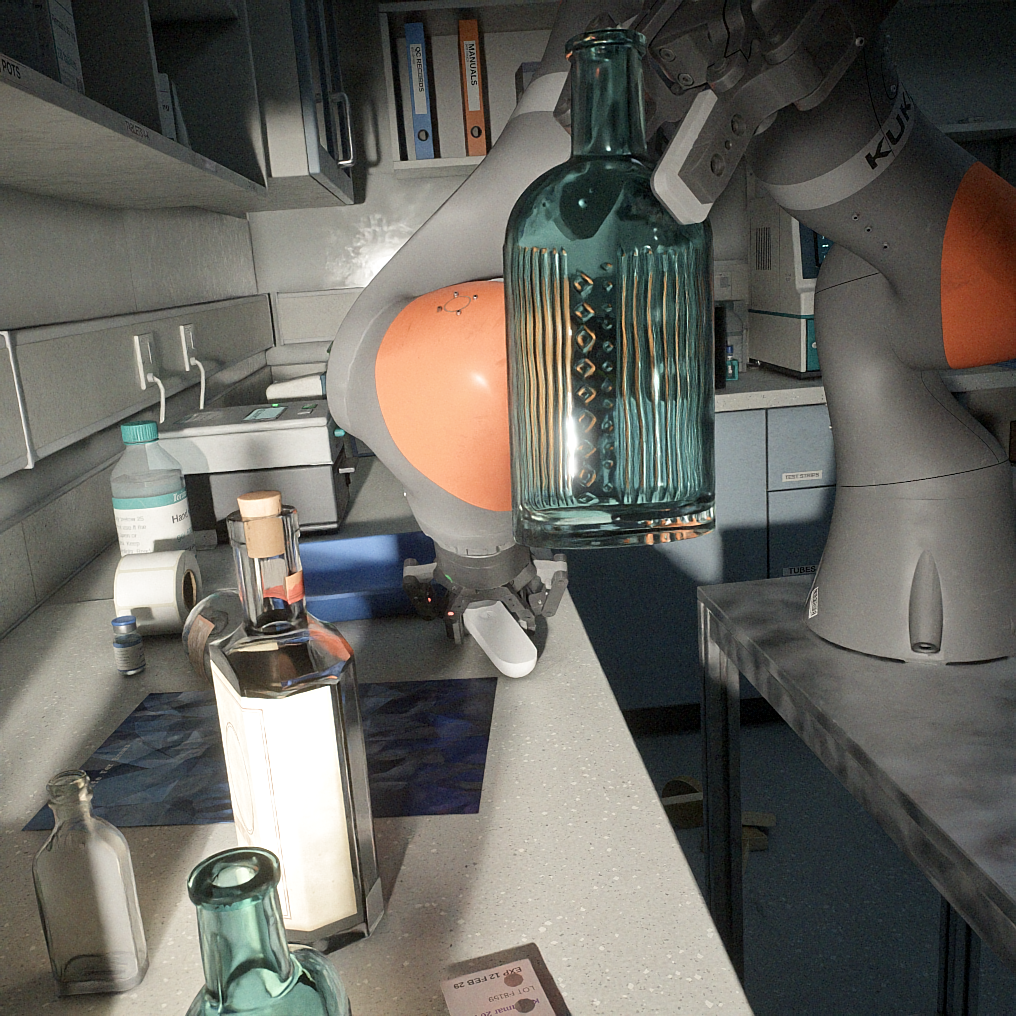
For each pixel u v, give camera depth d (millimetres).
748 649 1080
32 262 1212
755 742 2553
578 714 752
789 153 818
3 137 796
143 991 489
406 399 597
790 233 2472
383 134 2721
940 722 860
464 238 676
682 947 492
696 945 492
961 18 2768
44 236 1257
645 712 2627
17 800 684
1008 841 686
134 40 984
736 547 2458
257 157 1570
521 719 750
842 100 769
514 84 2717
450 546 713
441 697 797
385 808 638
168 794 675
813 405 2392
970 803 735
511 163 648
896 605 992
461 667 856
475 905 536
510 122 673
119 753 741
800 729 958
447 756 700
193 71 1535
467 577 760
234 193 1435
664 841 581
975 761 792
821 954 1777
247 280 2640
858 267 974
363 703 796
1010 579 990
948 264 875
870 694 922
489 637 842
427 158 2480
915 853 751
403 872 570
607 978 474
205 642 782
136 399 1460
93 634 1007
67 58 857
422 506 684
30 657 955
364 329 638
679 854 568
